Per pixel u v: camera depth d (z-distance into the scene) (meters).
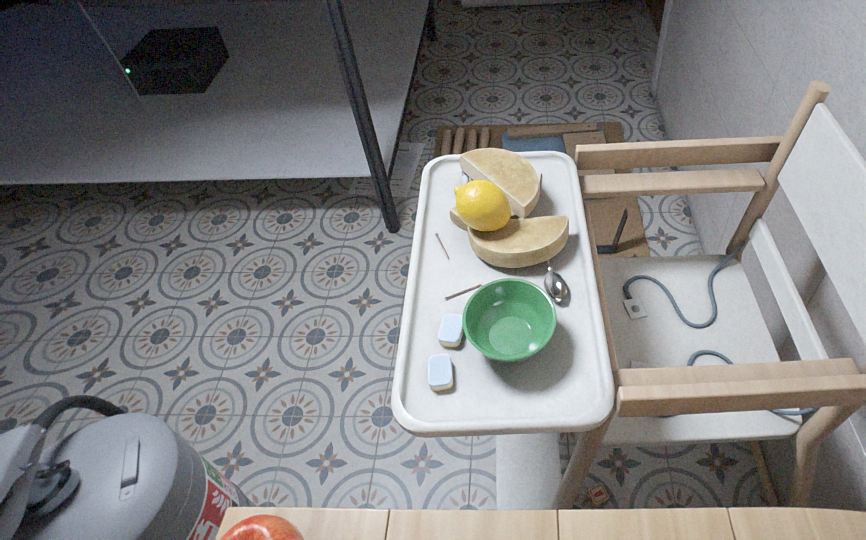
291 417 1.365
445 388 0.606
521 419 0.570
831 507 0.982
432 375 0.606
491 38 2.691
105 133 1.856
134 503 0.671
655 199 1.863
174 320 1.580
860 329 0.641
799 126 0.778
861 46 0.868
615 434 0.757
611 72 2.437
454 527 0.513
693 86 1.764
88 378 1.460
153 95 2.014
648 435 0.755
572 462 0.727
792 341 1.121
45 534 0.653
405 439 1.318
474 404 0.595
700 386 0.567
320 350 1.497
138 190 1.986
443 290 0.703
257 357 1.487
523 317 0.661
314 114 1.889
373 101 1.934
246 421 1.359
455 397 0.601
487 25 2.787
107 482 0.680
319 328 1.547
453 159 0.875
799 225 1.087
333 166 1.690
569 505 0.791
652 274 0.949
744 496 1.199
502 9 2.906
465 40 2.686
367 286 1.645
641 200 1.862
